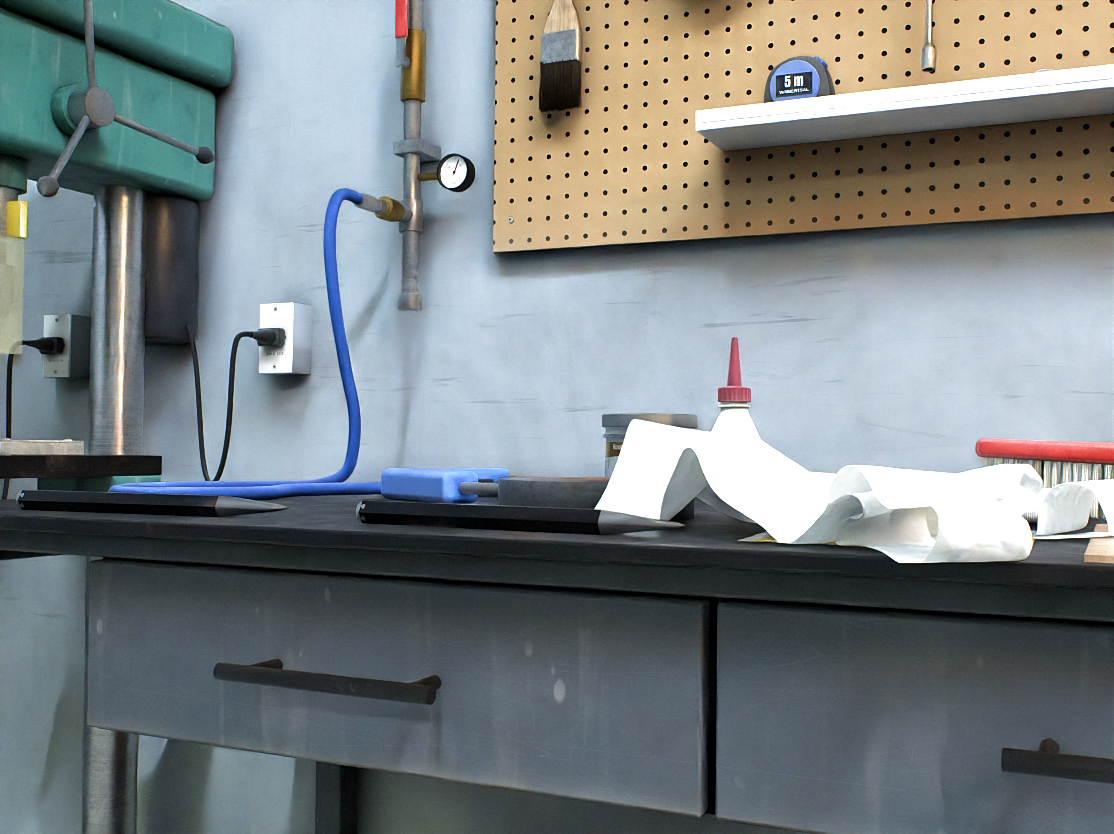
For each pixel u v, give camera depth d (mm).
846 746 673
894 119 1252
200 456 1643
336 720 820
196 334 1713
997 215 1264
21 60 1407
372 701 808
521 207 1505
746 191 1381
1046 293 1262
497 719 767
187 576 879
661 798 719
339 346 1399
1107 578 592
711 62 1403
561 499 912
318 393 1656
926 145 1297
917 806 656
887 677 665
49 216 1885
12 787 1887
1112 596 620
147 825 1767
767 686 694
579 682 744
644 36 1440
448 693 783
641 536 760
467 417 1555
